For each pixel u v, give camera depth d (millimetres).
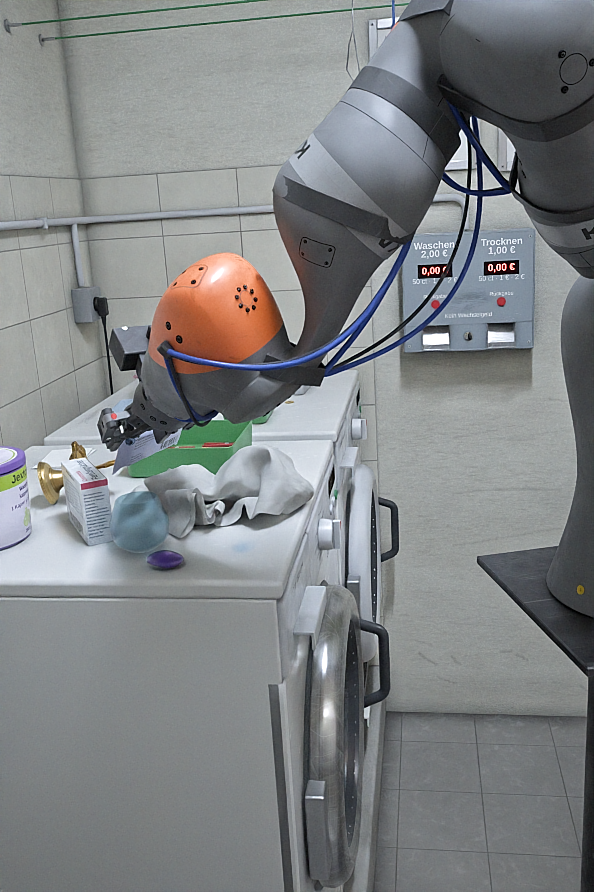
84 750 1064
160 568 1019
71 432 1696
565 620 1060
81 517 1109
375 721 2151
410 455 2233
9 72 1797
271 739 1021
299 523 1136
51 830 1107
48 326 1947
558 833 1946
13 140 1809
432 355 2153
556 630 1037
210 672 1007
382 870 1871
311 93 2022
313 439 1589
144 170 2127
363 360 894
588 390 1051
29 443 1843
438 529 2278
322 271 803
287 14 1982
